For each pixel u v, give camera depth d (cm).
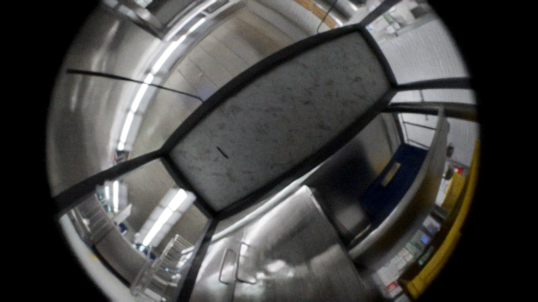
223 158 41.3
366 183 49.5
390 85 34.5
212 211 45.1
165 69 236.1
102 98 22.4
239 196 44.3
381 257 16.5
